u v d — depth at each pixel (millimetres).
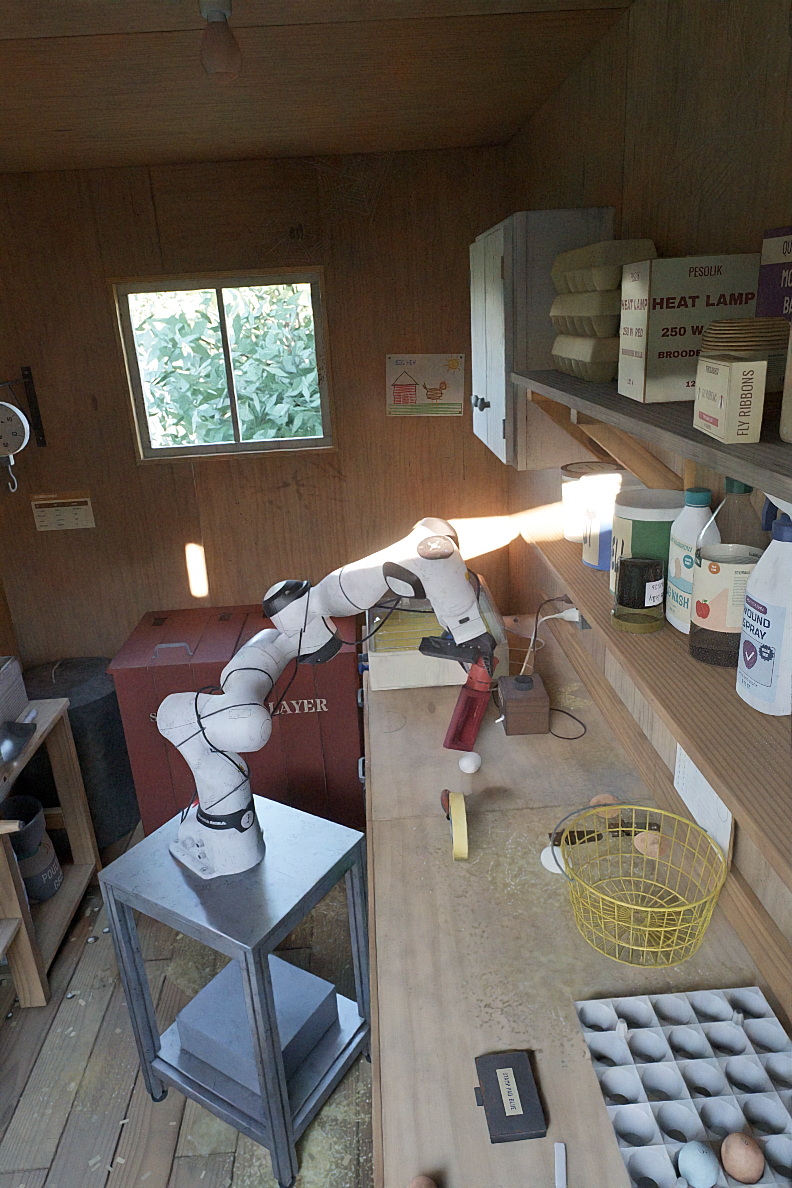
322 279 2661
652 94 1326
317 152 2486
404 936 1224
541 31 1500
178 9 1289
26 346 2690
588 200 1719
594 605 1206
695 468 1253
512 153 2462
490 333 1818
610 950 1174
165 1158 1790
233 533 2946
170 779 2716
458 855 1340
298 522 2943
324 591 1750
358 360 2756
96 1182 1749
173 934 2447
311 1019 1841
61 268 2613
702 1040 994
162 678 2586
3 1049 2088
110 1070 2011
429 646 1544
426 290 2688
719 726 850
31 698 2680
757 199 1010
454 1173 885
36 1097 1952
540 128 2092
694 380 963
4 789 1980
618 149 1509
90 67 1548
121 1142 1832
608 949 1176
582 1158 892
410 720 1867
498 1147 909
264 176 2548
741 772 767
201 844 1672
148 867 1710
